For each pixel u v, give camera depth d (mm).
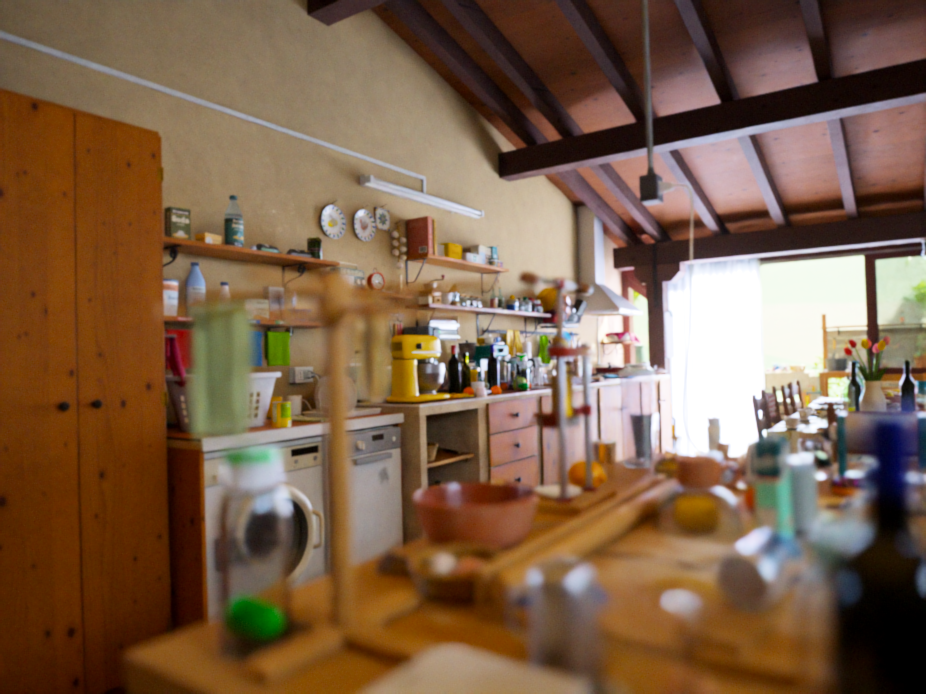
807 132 4794
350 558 797
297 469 2724
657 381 6182
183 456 2355
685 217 6422
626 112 4805
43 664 1990
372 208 3982
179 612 2374
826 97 3933
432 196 4413
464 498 1254
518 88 4661
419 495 1182
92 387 2145
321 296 787
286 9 3463
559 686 634
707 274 6733
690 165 5444
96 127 2178
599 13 3851
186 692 696
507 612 820
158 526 2318
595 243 6351
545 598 691
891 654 375
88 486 2123
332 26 3743
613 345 7145
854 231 5719
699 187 5738
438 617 859
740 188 5732
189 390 2484
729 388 6586
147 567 2279
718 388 6645
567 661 684
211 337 716
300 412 3201
